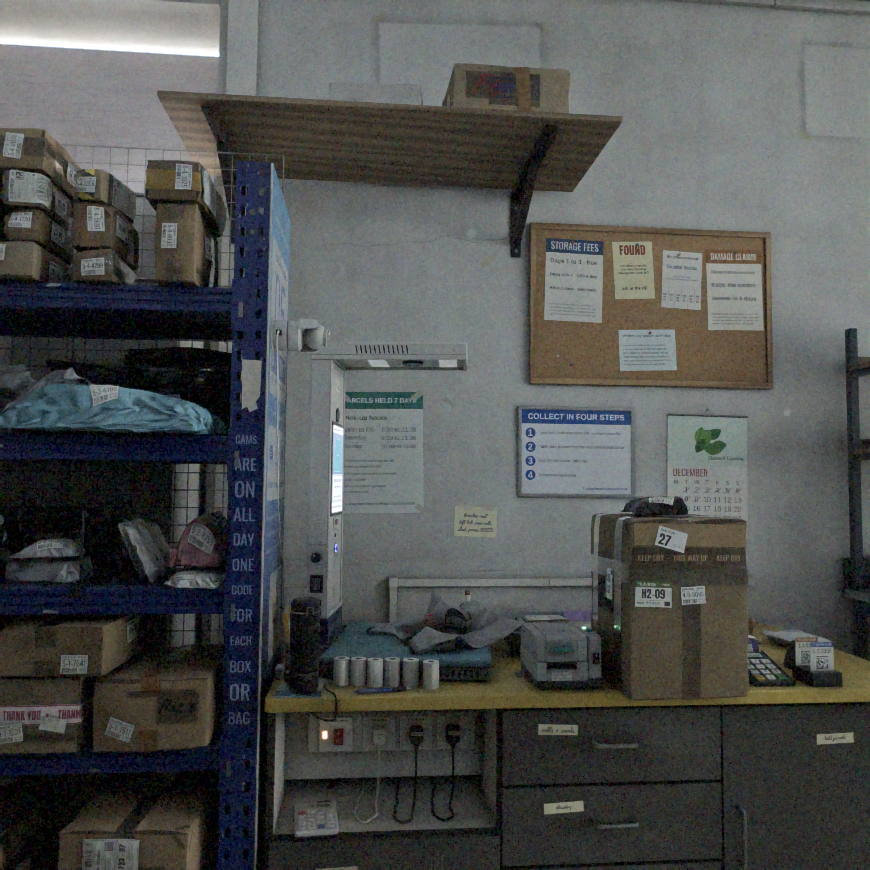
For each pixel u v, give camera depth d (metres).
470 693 1.698
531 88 2.215
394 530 2.512
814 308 2.700
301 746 1.891
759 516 2.633
